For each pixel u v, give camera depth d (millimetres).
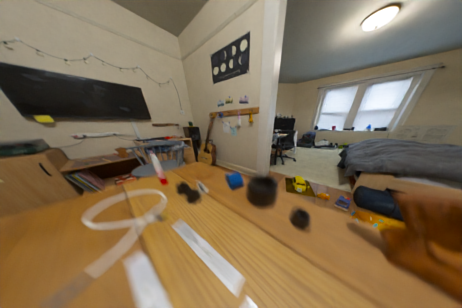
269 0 848
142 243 188
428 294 128
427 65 2180
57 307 122
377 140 1549
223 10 1104
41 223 228
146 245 184
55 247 183
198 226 217
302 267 154
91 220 234
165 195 314
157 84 1605
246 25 1021
